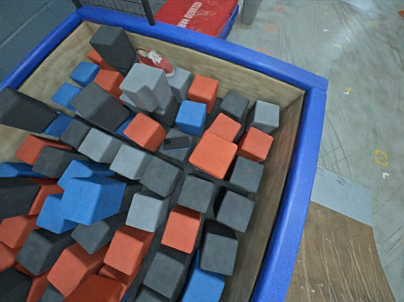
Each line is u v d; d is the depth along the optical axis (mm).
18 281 393
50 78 598
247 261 432
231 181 545
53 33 539
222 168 417
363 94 1233
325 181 989
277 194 437
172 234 487
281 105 663
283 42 1385
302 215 357
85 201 381
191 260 607
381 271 727
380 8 1712
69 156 571
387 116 1174
